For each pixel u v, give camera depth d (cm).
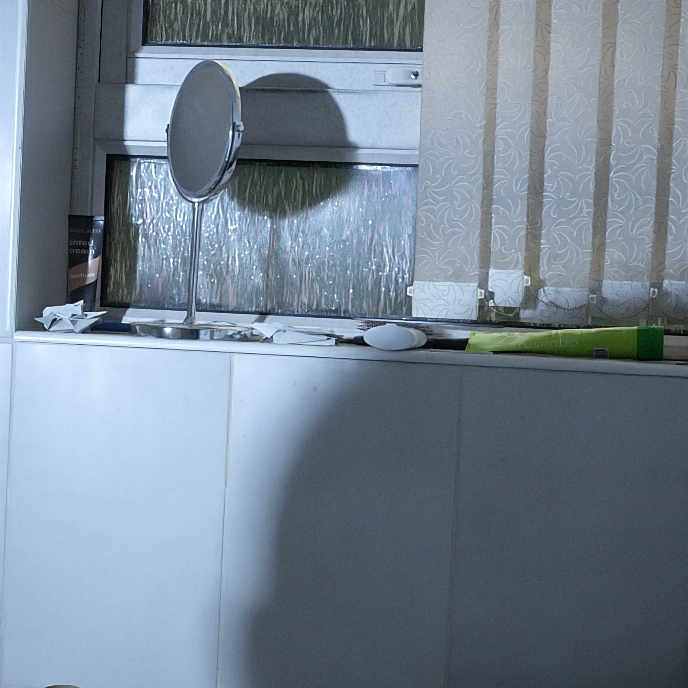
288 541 189.1
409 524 186.6
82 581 193.3
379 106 205.3
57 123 205.4
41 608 194.3
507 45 192.4
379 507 187.2
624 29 190.5
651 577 182.2
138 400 191.7
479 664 185.6
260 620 189.8
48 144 202.5
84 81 211.6
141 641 192.3
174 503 191.2
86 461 192.9
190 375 190.6
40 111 199.1
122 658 192.7
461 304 193.4
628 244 190.2
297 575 189.0
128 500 192.2
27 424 194.1
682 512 181.4
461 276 193.6
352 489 187.6
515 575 184.7
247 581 190.0
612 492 182.7
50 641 194.2
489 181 193.8
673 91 189.9
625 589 182.7
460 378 185.3
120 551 192.5
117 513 192.4
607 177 191.6
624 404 182.2
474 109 192.5
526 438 184.2
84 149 211.8
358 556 187.7
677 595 181.7
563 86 191.8
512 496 184.6
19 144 193.4
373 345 186.8
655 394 181.6
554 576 184.0
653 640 182.3
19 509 194.5
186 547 191.1
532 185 194.0
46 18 199.6
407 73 201.9
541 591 184.3
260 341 193.4
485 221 194.1
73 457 193.2
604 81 191.8
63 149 208.1
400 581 187.0
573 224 191.2
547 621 184.2
